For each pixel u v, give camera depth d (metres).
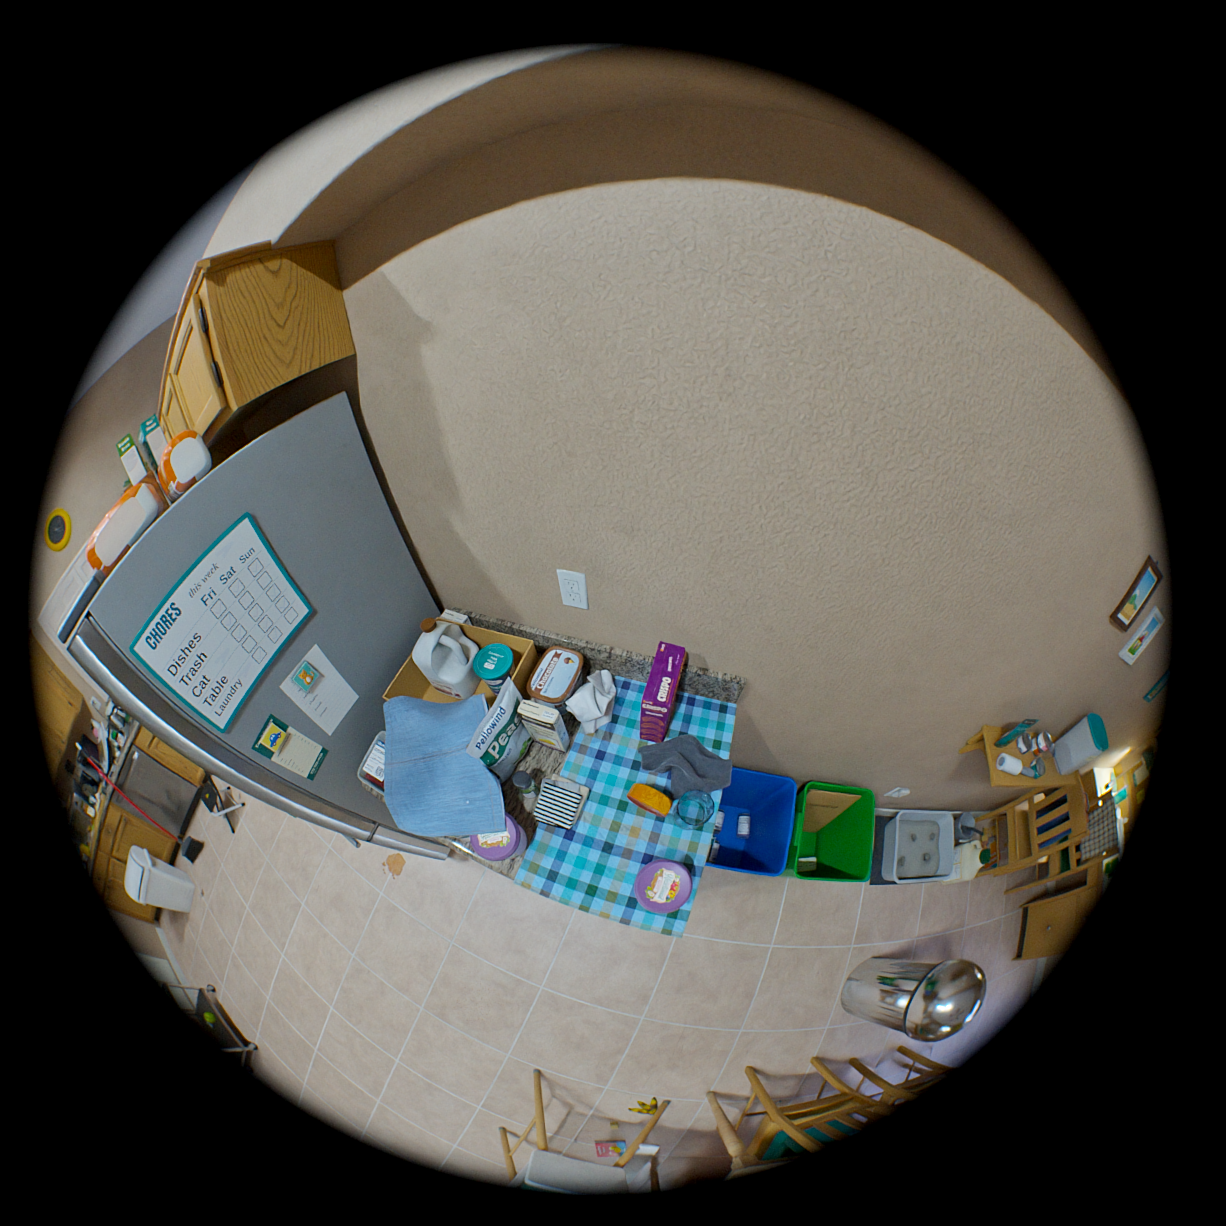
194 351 0.172
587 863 0.642
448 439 0.603
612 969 0.974
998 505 0.280
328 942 0.878
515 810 0.733
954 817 1.079
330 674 0.675
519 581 0.863
